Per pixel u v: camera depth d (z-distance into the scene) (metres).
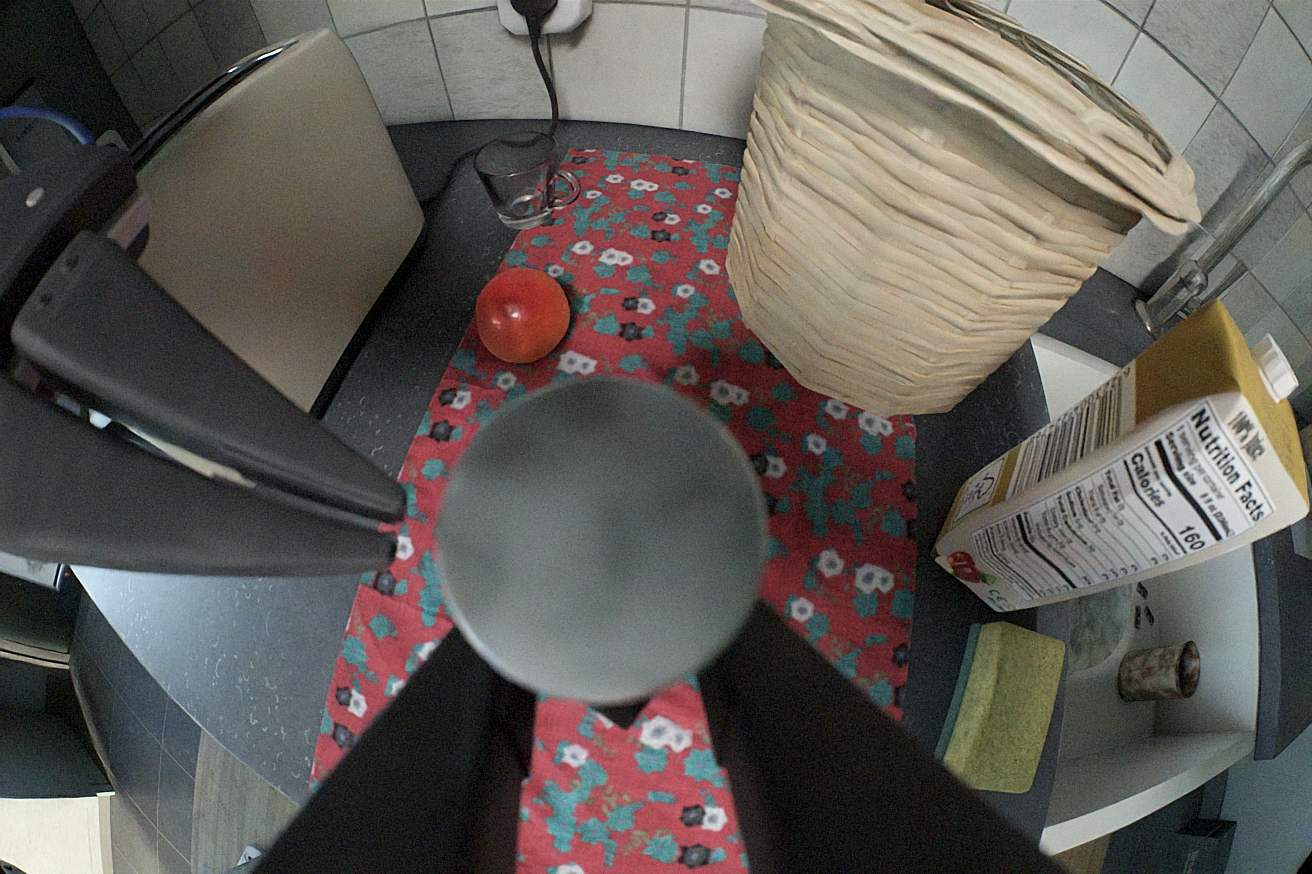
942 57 0.083
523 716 0.058
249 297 0.174
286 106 0.153
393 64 0.358
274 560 0.060
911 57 0.093
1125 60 0.169
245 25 0.275
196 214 0.127
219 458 0.067
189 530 0.051
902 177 0.134
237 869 0.165
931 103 0.108
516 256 0.317
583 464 0.054
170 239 0.118
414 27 0.318
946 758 0.158
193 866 0.169
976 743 0.147
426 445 0.247
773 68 0.167
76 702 0.595
